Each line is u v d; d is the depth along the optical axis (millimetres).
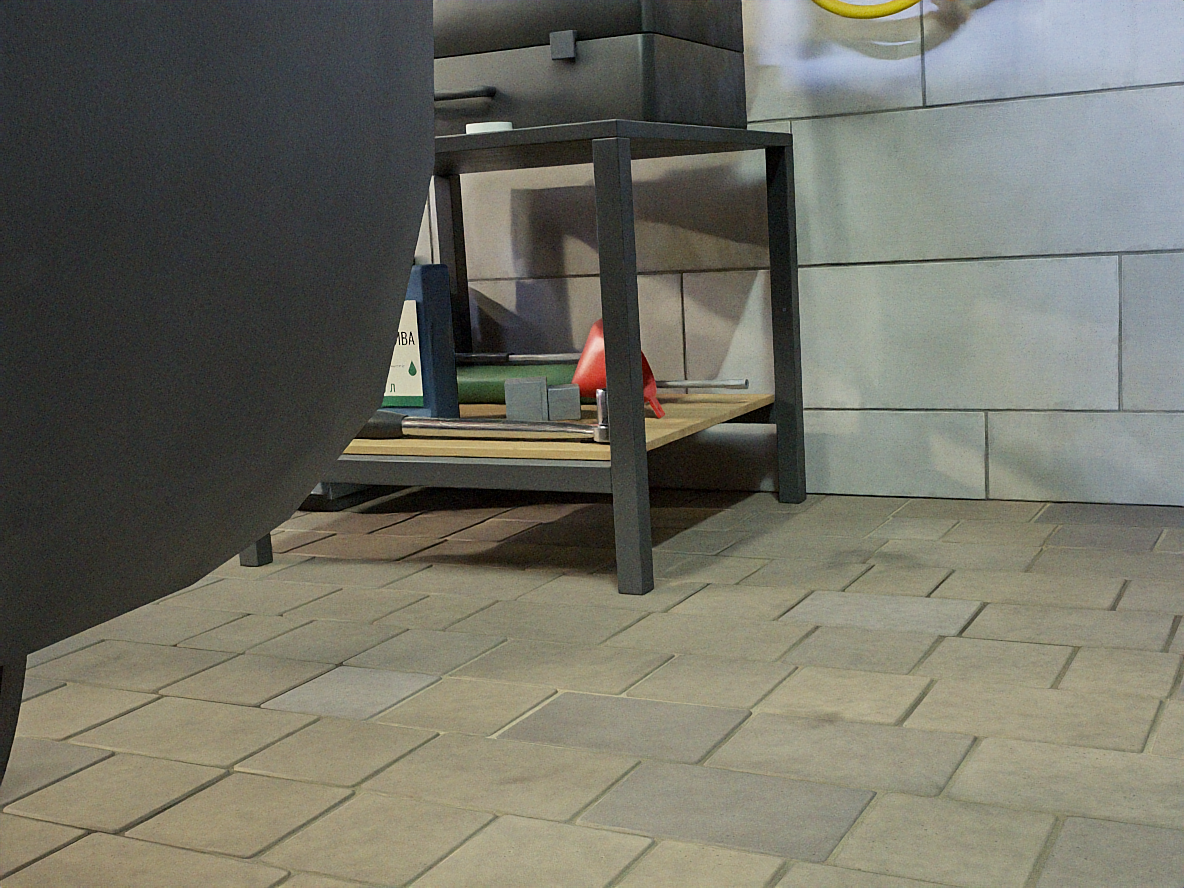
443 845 947
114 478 325
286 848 958
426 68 468
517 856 922
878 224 1936
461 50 1677
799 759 1058
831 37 1926
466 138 1552
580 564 1703
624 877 888
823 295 1988
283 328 377
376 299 448
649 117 1591
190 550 394
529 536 1874
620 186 1478
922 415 1951
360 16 386
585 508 2036
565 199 2149
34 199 277
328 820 1000
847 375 1990
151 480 339
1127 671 1207
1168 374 1798
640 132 1517
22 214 275
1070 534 1703
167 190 315
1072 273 1832
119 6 294
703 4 1707
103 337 308
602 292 1506
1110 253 1807
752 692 1210
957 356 1916
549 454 1603
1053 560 1589
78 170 286
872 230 1941
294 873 922
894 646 1314
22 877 935
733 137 1744
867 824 939
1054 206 1828
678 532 1845
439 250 2183
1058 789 975
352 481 1699
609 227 1490
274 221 358
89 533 329
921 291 1924
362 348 446
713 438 2100
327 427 427
